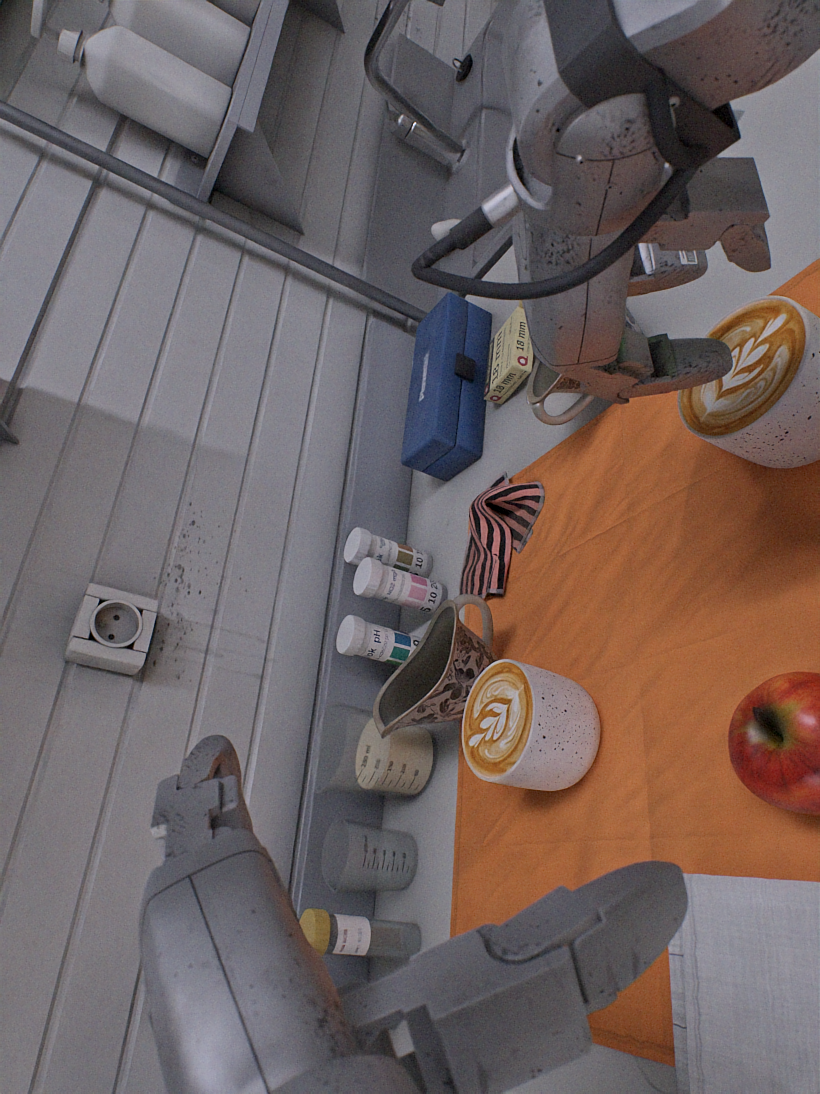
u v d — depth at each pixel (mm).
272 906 179
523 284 271
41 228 833
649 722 481
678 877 199
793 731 331
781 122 540
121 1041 598
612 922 185
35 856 614
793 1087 337
